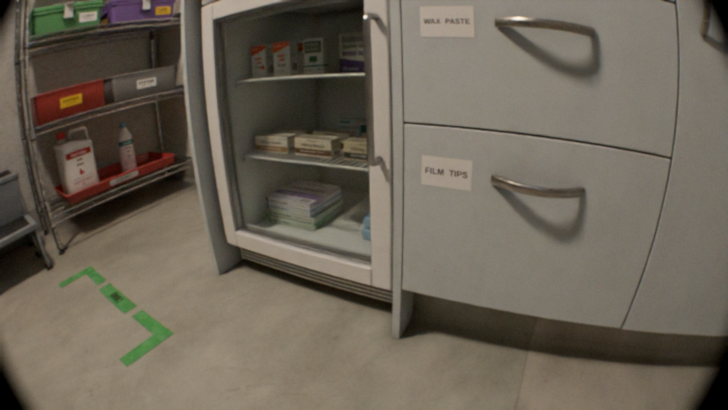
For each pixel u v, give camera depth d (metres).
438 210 0.604
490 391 0.577
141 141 1.734
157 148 1.843
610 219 0.464
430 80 0.537
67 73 1.223
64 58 1.183
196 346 0.707
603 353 0.594
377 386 0.619
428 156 0.581
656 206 0.416
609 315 0.503
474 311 0.725
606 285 0.494
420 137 0.577
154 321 0.771
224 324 0.788
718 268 0.365
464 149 0.549
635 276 0.462
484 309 0.712
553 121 0.467
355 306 0.862
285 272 1.013
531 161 0.503
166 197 1.633
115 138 1.574
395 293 0.705
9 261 0.946
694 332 0.410
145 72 1.364
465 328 0.744
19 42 0.913
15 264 0.933
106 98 1.310
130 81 1.304
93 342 0.657
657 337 0.524
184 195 1.650
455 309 0.746
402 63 0.550
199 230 1.278
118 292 0.870
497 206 0.552
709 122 0.327
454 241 0.608
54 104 0.979
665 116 0.371
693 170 0.365
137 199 1.621
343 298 0.894
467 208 0.578
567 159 0.474
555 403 0.514
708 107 0.322
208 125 0.888
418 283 0.672
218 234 0.974
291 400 0.585
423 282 0.666
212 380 0.616
